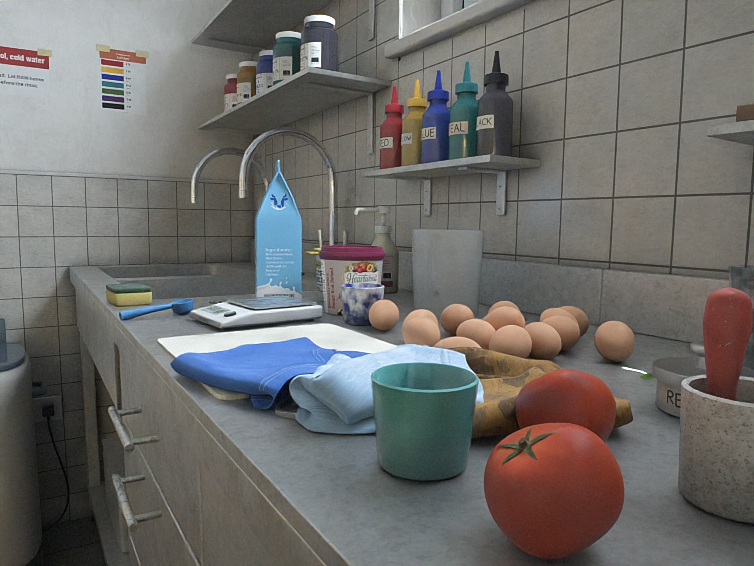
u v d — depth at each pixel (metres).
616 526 0.286
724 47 0.709
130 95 1.918
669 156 0.780
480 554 0.261
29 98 1.760
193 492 0.579
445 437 0.328
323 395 0.405
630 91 0.825
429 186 1.238
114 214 1.925
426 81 1.238
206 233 2.103
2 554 1.444
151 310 0.892
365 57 1.448
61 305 1.865
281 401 0.462
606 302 0.858
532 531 0.239
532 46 0.979
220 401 0.480
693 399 0.301
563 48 0.923
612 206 0.862
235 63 2.101
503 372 0.527
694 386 0.328
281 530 0.321
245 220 2.179
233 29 1.830
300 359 0.587
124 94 1.907
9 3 1.703
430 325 0.652
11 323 1.791
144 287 1.029
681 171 0.767
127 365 0.936
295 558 0.306
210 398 0.488
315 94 1.453
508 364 0.530
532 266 0.981
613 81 0.848
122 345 0.845
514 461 0.256
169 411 0.572
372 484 0.331
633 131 0.825
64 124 1.821
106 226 1.915
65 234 1.850
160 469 0.730
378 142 1.415
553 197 0.957
